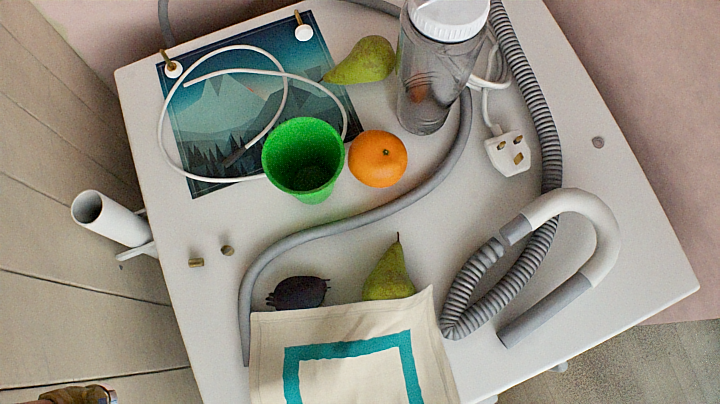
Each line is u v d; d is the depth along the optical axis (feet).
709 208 1.884
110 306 1.806
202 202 1.944
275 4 2.683
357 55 1.945
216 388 1.737
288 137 1.732
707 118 1.739
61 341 1.375
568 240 1.887
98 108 2.454
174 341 2.345
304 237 1.853
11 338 1.143
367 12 2.198
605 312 1.803
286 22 2.180
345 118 2.022
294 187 1.936
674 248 1.870
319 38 2.154
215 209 1.936
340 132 2.021
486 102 2.005
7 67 1.594
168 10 2.394
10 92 1.568
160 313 2.309
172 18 2.459
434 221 1.915
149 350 2.006
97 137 2.306
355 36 2.161
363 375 1.646
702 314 2.118
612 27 2.087
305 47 2.140
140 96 2.087
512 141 1.924
